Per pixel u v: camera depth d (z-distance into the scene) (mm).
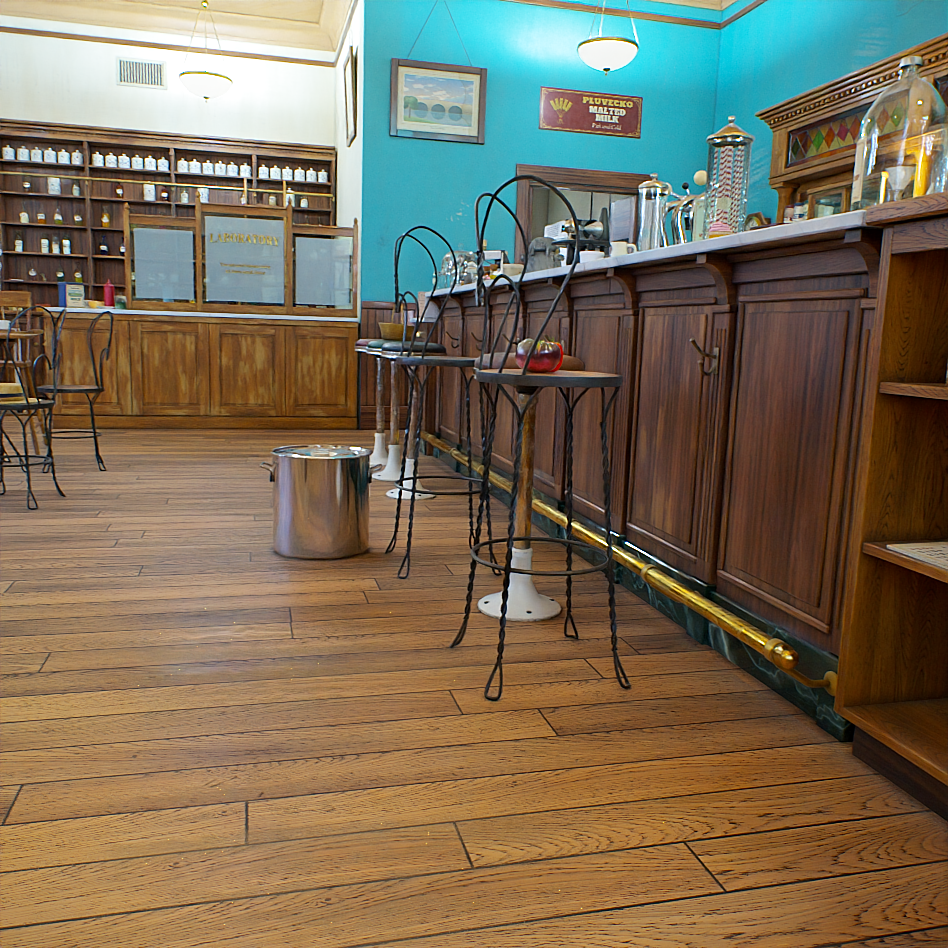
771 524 2093
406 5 6785
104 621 2415
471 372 4893
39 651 2182
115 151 8473
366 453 3283
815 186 6151
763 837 1464
